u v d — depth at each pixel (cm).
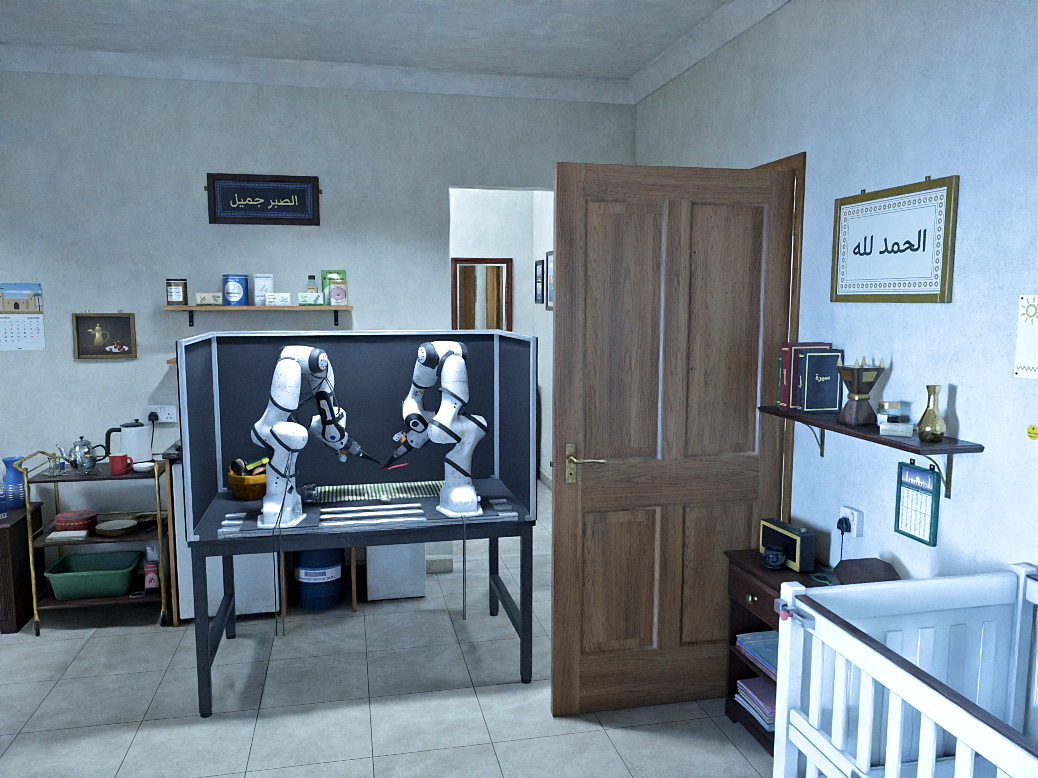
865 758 159.7
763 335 305.7
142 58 399.8
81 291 411.9
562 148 455.7
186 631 386.2
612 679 309.2
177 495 383.4
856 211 264.0
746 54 335.2
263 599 397.9
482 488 379.9
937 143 229.0
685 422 303.2
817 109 286.2
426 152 440.1
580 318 289.4
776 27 311.7
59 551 414.5
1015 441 204.8
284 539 304.3
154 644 371.7
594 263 288.8
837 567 240.2
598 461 290.7
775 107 313.8
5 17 350.2
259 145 421.6
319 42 384.2
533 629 388.7
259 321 432.1
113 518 428.2
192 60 404.3
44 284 407.9
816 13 285.4
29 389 412.2
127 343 418.3
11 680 336.6
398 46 390.3
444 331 385.7
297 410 346.9
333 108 427.2
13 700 319.9
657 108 430.6
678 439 303.2
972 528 219.7
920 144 235.8
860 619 189.5
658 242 293.3
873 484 260.8
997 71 207.5
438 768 273.7
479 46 390.2
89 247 410.3
